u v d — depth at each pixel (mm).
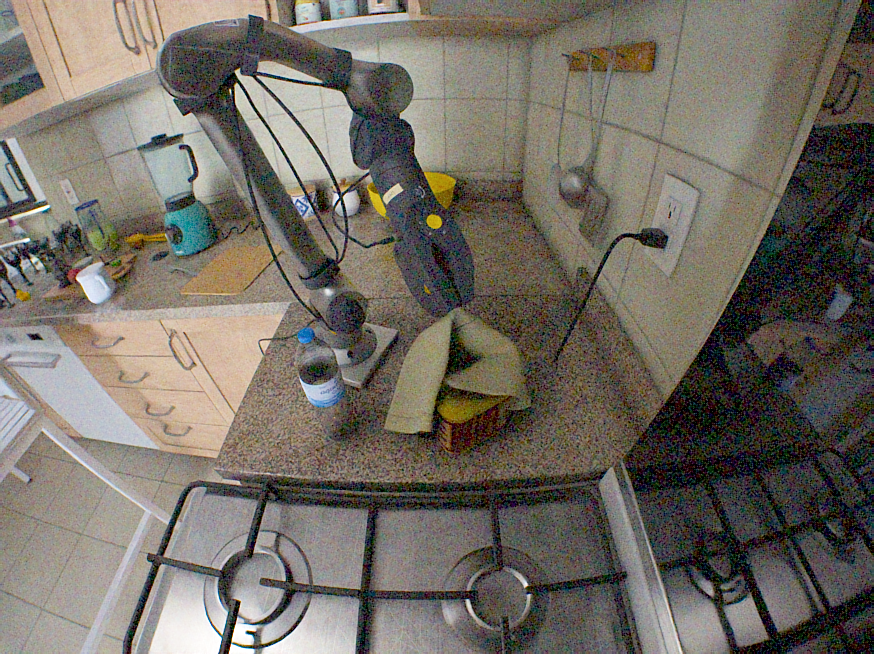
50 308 741
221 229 1084
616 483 360
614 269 536
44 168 930
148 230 1165
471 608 289
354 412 484
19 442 511
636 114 407
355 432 457
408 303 689
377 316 658
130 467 1248
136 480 1202
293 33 274
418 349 450
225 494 396
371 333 577
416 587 321
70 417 1116
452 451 423
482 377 410
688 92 293
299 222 399
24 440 529
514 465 415
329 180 1123
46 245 904
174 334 780
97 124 871
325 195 1143
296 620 283
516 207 1113
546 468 409
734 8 200
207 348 837
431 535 370
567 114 662
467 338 445
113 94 727
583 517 376
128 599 821
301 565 332
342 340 524
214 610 278
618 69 408
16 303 785
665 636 220
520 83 924
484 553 348
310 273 443
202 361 870
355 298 473
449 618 293
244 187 338
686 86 294
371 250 876
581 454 421
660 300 408
